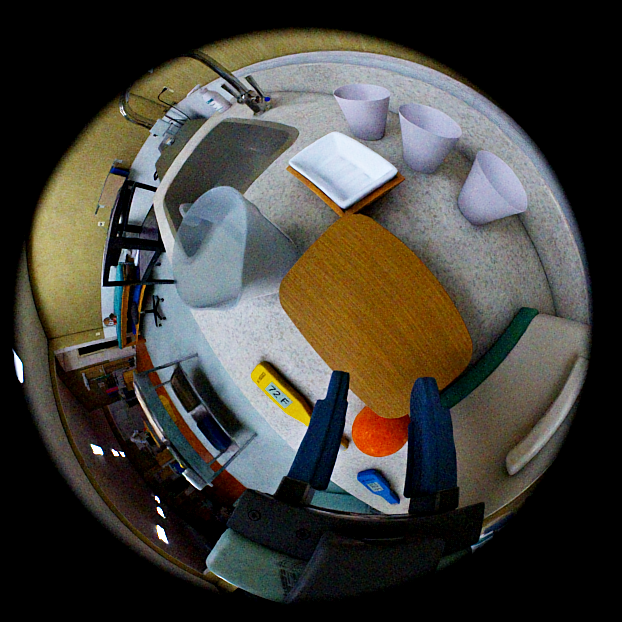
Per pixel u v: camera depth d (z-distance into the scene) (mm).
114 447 2794
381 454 133
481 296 133
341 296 145
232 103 221
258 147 361
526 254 78
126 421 5752
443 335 114
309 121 171
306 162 160
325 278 148
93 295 1350
